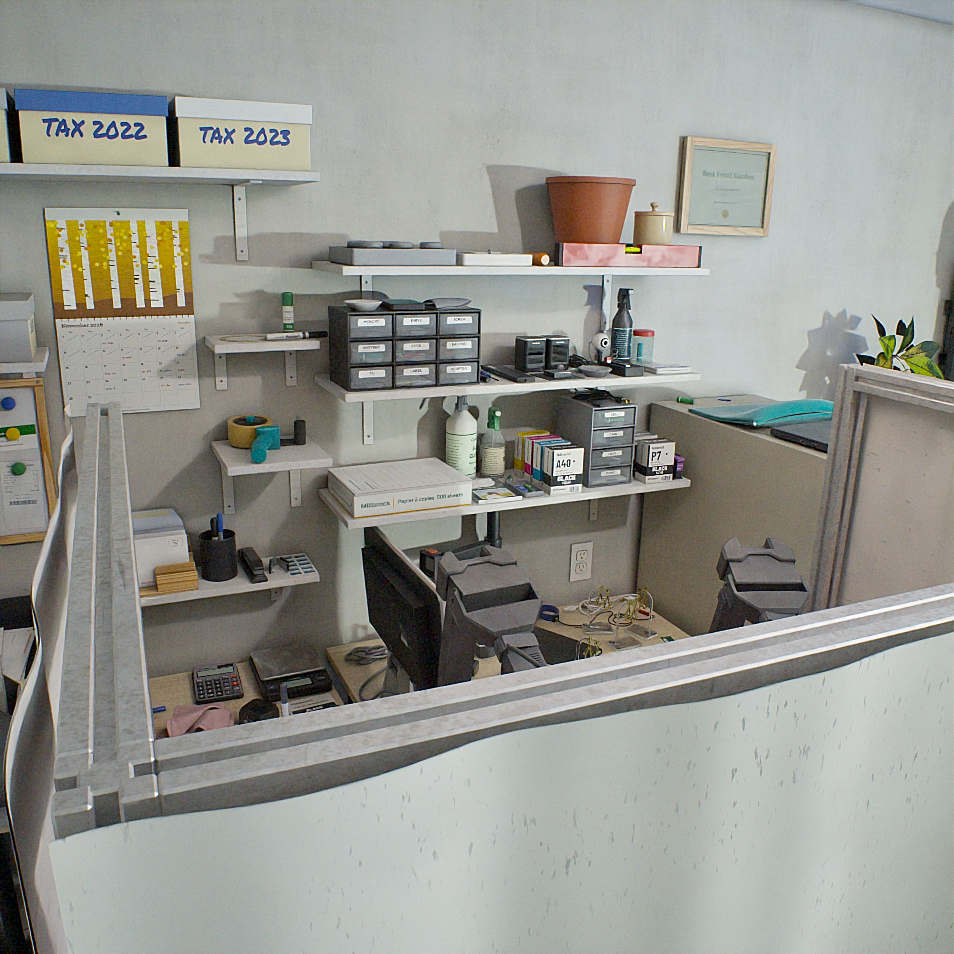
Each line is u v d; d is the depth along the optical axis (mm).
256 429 1850
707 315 2425
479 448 2235
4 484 1774
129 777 340
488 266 1831
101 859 312
